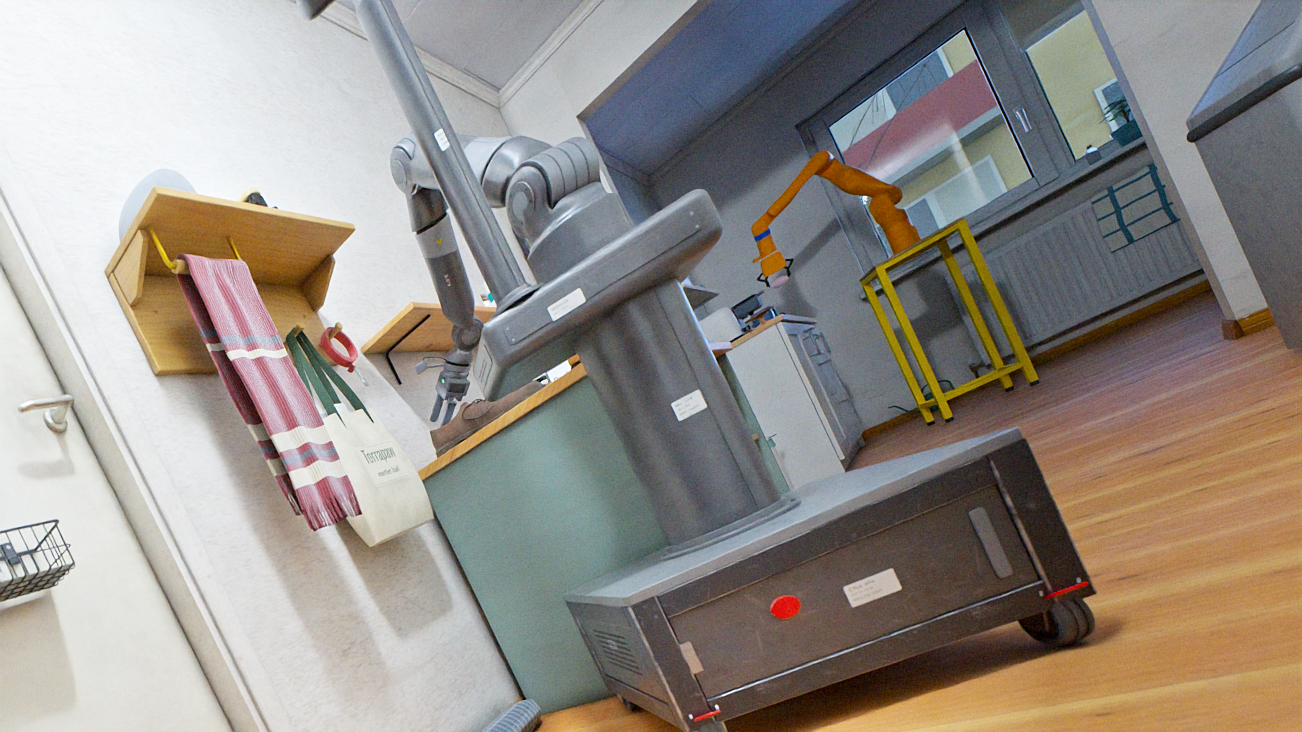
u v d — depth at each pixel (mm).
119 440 1221
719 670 1000
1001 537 861
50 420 1215
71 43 1452
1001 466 845
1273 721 593
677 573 994
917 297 4203
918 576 898
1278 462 1099
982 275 3226
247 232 1384
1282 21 1433
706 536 1113
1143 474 1346
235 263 1320
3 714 1022
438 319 1834
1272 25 1461
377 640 1508
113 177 1411
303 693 1322
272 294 1606
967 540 873
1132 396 2040
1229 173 1596
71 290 1233
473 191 1106
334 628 1431
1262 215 1567
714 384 1071
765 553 949
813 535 926
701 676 1010
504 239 1111
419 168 1401
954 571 884
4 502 1123
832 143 4266
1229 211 1638
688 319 1071
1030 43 3657
